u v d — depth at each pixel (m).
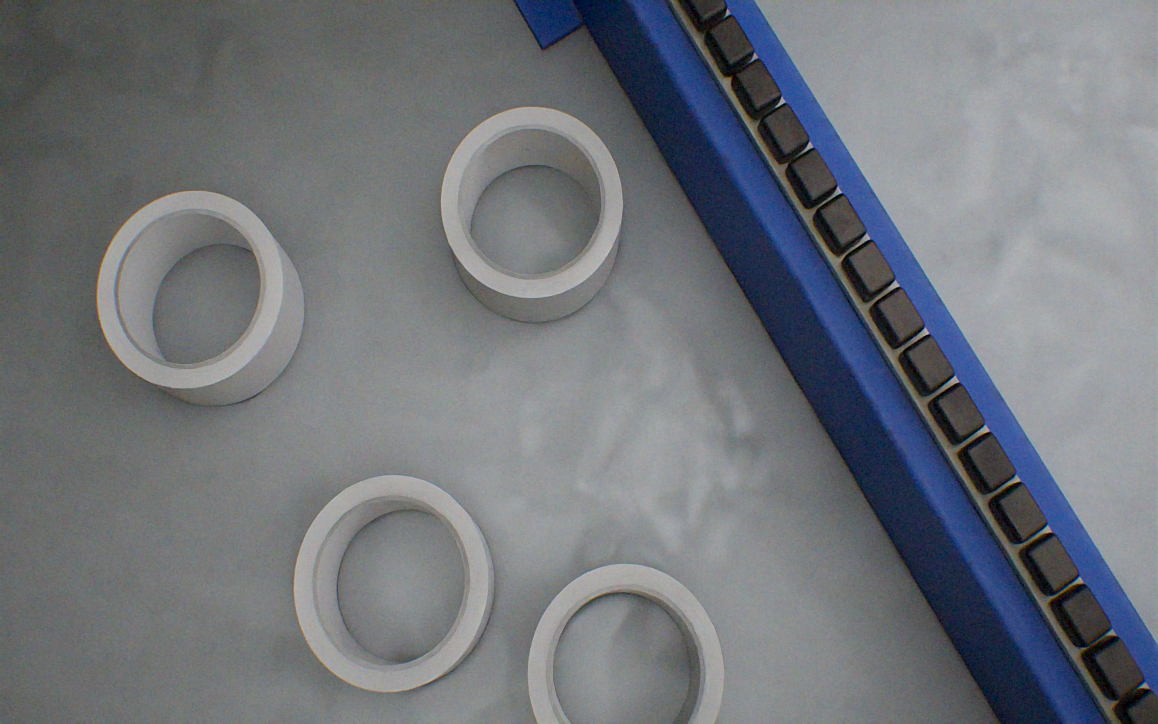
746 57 0.557
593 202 0.649
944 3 0.680
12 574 0.610
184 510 0.618
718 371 0.636
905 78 0.670
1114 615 0.524
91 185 0.652
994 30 0.677
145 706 0.598
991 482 0.517
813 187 0.543
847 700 0.603
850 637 0.609
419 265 0.645
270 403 0.630
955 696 0.604
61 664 0.602
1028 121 0.666
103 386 0.630
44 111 0.660
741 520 0.620
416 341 0.637
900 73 0.671
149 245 0.608
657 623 0.609
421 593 0.611
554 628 0.561
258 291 0.641
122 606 0.608
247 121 0.661
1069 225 0.654
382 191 0.653
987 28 0.677
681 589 0.565
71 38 0.669
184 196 0.600
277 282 0.592
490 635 0.607
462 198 0.602
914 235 0.652
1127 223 0.655
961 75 0.671
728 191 0.578
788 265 0.555
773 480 0.625
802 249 0.556
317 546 0.567
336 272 0.644
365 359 0.635
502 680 0.603
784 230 0.557
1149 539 0.621
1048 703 0.519
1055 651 0.521
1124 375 0.638
